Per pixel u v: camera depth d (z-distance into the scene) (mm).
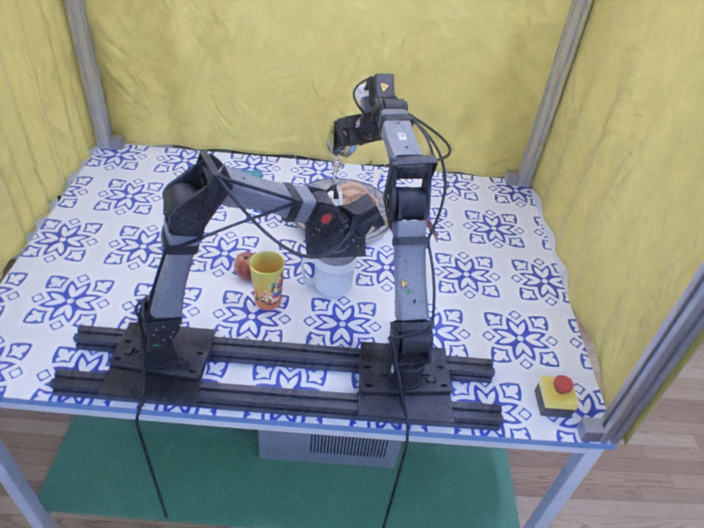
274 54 1665
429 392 1161
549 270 1563
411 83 1708
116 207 1605
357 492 1686
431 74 1675
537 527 1453
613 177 1327
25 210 1454
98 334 1221
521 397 1235
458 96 1723
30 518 1526
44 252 1443
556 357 1329
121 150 1826
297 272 1470
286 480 1695
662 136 1113
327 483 1699
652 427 2222
